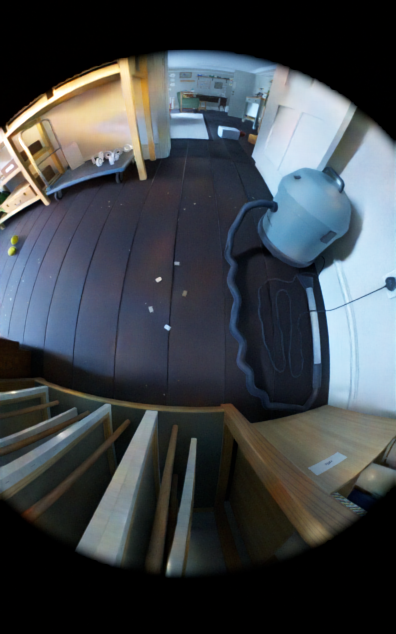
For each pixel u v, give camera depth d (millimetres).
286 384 565
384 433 127
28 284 646
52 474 116
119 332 602
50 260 686
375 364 327
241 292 659
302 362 585
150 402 539
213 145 1111
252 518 184
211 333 612
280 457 175
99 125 516
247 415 534
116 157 734
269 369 582
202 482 385
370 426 203
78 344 581
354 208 363
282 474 129
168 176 875
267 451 204
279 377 573
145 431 308
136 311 625
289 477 118
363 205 305
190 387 560
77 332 594
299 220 437
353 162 231
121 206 783
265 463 169
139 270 671
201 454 423
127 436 431
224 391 560
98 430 364
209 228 741
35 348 561
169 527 139
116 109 411
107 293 641
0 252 727
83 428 264
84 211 783
